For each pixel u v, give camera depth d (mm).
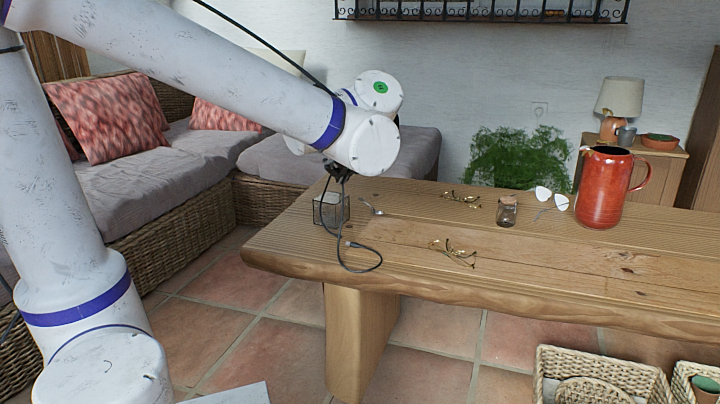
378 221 1372
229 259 2245
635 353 1662
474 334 1750
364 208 1465
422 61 2842
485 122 2865
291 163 2302
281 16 3007
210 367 1590
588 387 1442
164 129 2702
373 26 2853
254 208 2467
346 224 1359
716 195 2258
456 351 1666
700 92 2469
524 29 2608
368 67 2958
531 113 2735
